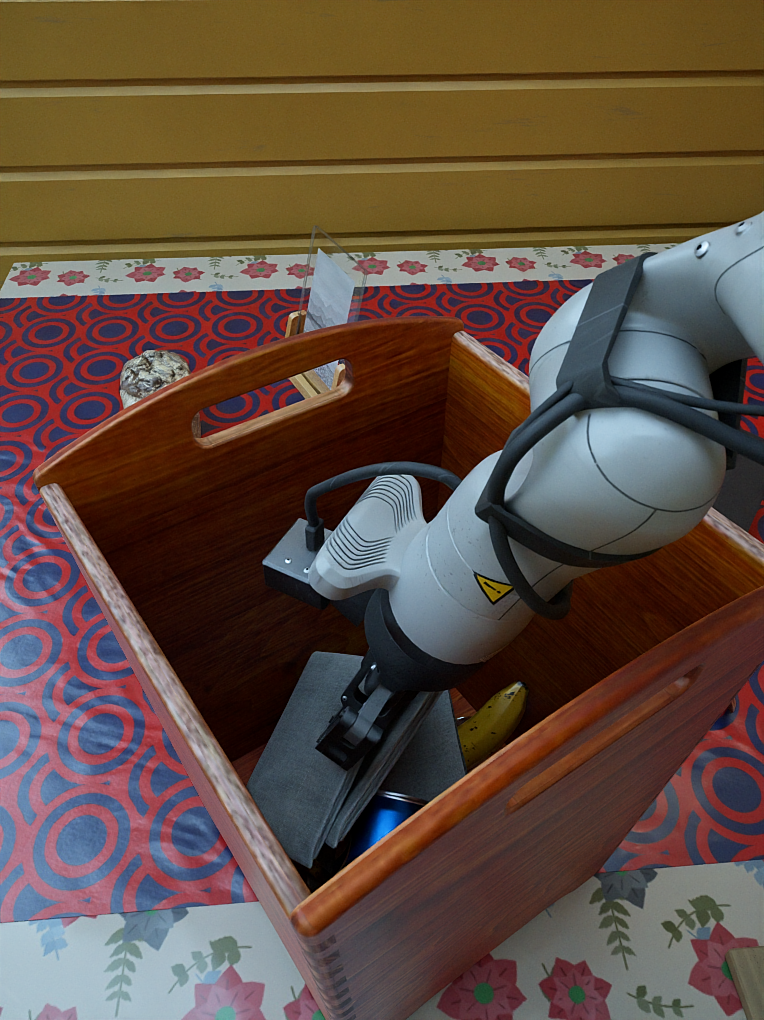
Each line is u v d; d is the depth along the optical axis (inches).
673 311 12.36
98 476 19.88
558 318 13.17
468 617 16.18
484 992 24.45
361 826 22.52
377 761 22.25
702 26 52.56
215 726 26.74
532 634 25.46
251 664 26.25
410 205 58.75
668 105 55.65
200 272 55.68
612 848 25.14
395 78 53.36
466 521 15.02
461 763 25.26
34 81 51.68
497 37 51.97
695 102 55.67
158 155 54.99
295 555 19.69
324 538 19.97
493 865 16.30
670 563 19.97
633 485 11.46
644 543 12.62
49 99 52.15
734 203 60.75
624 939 25.56
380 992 18.25
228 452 21.70
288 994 24.35
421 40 51.72
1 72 50.91
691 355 12.39
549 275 55.93
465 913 17.96
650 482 11.41
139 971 24.75
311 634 27.18
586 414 11.76
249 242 59.81
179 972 24.75
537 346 13.48
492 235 61.06
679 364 12.09
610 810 20.21
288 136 54.89
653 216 60.88
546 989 24.53
